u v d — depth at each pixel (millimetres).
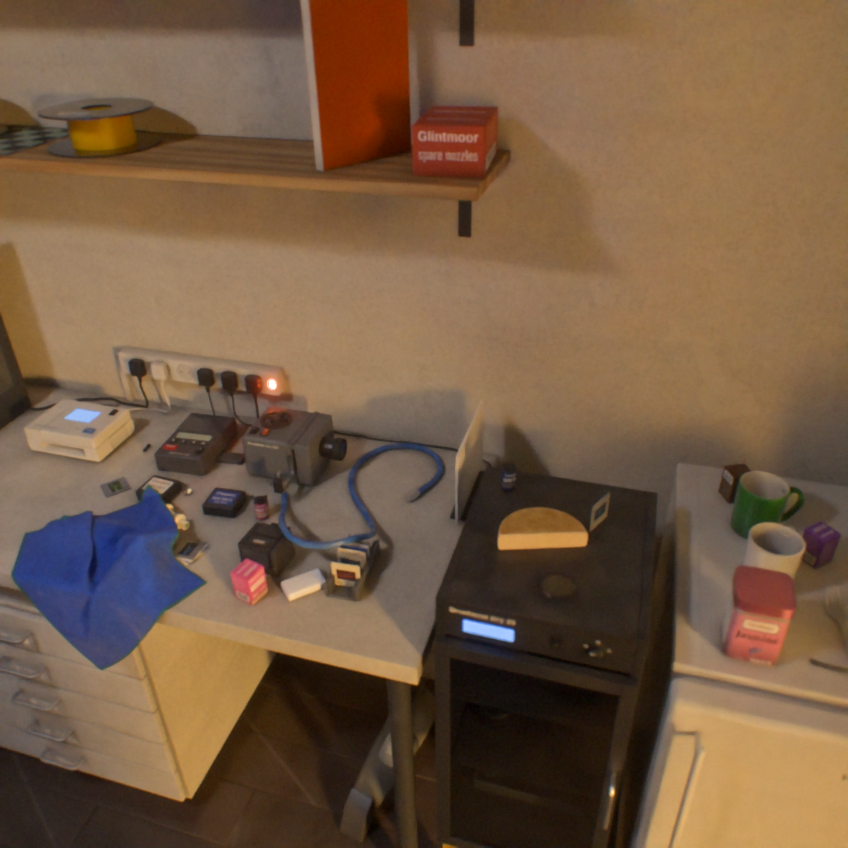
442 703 1186
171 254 1617
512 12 1190
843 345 1310
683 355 1403
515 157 1304
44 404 1856
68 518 1439
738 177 1219
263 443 1519
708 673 1062
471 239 1405
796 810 1062
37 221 1675
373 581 1319
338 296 1552
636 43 1163
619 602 1079
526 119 1267
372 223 1446
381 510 1484
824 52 1100
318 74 1123
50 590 1331
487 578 1124
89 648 1380
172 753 1661
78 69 1456
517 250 1390
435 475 1559
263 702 2032
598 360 1458
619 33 1162
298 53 1319
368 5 1138
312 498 1521
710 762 1061
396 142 1275
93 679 1563
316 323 1602
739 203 1239
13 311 1839
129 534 1420
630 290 1368
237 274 1595
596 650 1041
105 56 1426
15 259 1751
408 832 1478
